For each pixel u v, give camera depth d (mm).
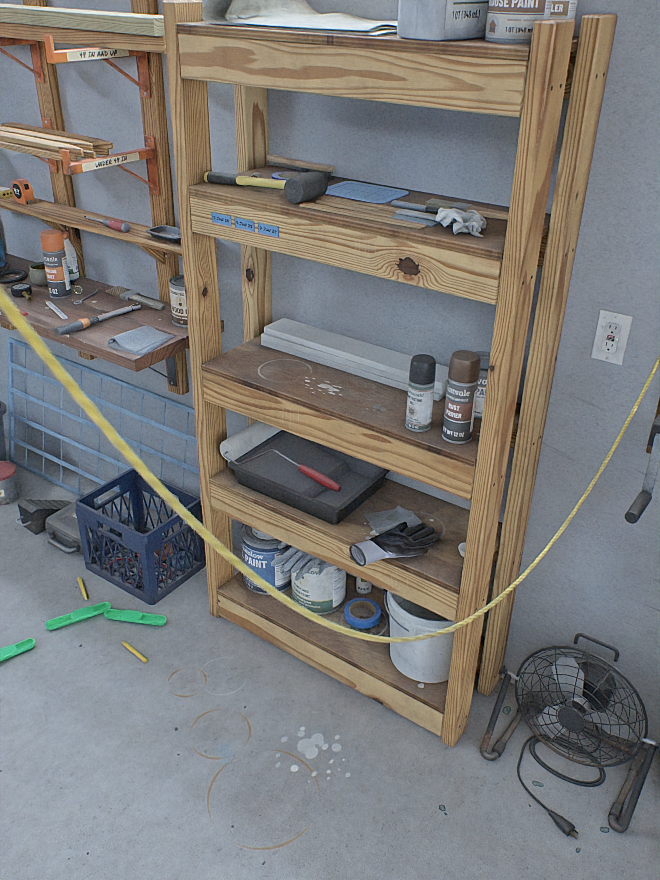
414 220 1663
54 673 2387
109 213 2566
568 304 1802
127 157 2214
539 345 1783
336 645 2329
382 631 2380
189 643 2498
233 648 2483
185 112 1827
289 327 2221
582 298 1777
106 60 2078
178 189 1923
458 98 1438
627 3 1499
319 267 2166
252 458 2257
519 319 1581
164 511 2902
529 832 1974
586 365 1836
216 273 2078
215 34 1682
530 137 1392
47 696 2312
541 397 1861
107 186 2520
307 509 2164
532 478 2009
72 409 3160
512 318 1553
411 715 2223
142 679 2371
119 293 2541
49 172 2654
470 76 1410
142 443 2978
